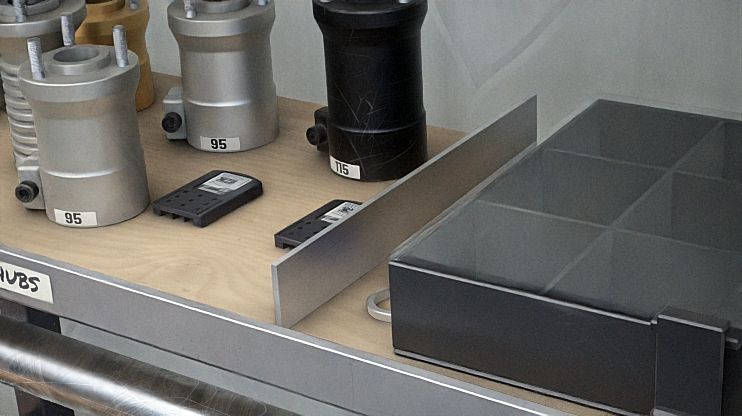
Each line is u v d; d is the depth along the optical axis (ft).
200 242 2.867
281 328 2.456
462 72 3.699
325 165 3.186
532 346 2.269
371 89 3.008
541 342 2.256
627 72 3.422
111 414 3.466
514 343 2.286
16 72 3.114
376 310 2.542
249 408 3.289
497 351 2.310
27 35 3.035
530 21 3.536
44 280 2.745
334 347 2.389
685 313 2.075
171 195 3.019
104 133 2.890
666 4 3.295
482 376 2.346
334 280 2.624
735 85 3.283
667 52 3.339
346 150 3.084
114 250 2.855
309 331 2.522
